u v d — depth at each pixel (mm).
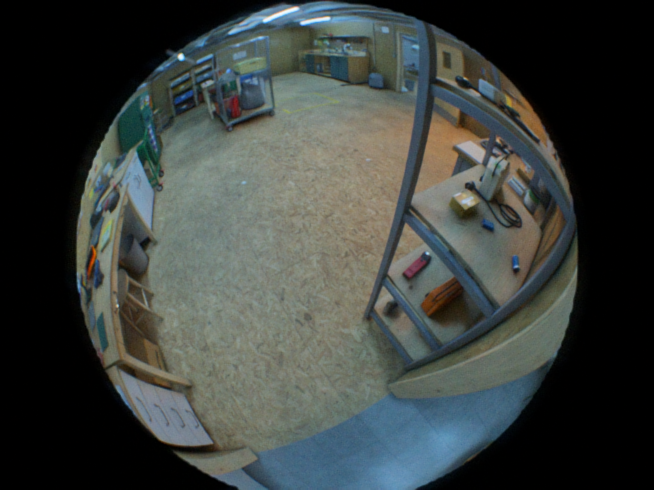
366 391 1135
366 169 2192
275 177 2161
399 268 982
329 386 1164
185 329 1337
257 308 1443
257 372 1207
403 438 915
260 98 2927
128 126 1506
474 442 683
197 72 3556
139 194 1608
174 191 2207
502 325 408
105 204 1076
